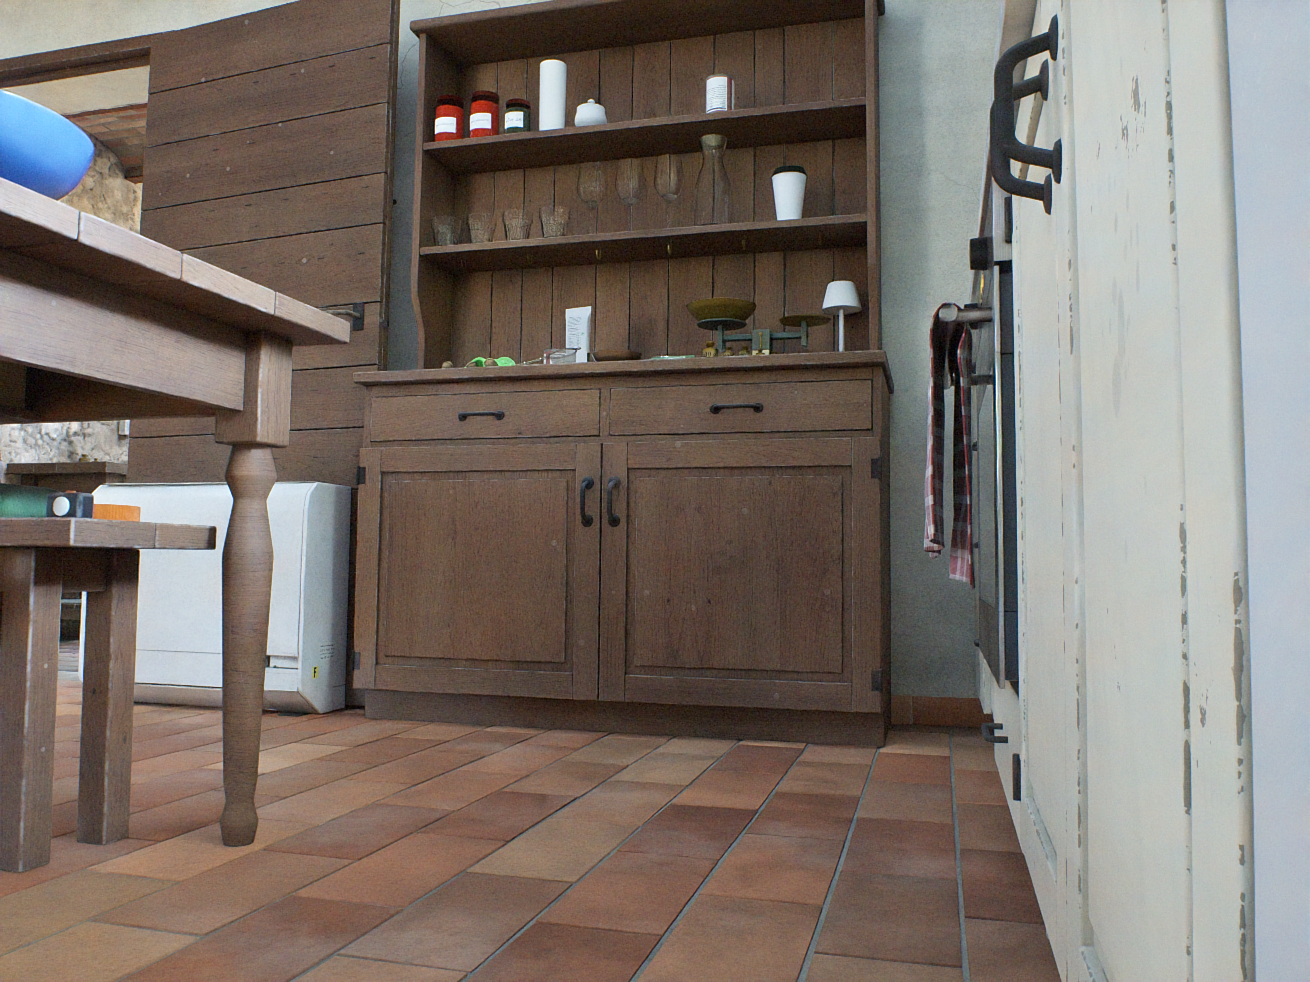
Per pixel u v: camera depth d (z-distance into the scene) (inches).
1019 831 45.93
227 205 121.80
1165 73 15.70
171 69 126.81
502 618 98.63
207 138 123.75
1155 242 16.56
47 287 44.74
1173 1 14.43
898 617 105.54
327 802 67.63
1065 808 28.19
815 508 91.73
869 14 101.92
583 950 42.25
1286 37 9.93
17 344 43.23
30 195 39.39
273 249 118.76
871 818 65.00
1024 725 42.27
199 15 133.96
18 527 50.44
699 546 94.19
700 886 51.31
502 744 90.43
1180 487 15.22
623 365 96.39
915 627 105.03
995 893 49.97
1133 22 17.97
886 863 55.08
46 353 44.68
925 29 109.20
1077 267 26.59
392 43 115.61
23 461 198.98
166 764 79.14
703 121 106.05
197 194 123.65
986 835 60.95
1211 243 12.72
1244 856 11.71
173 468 121.86
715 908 47.58
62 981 37.92
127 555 58.21
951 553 55.92
